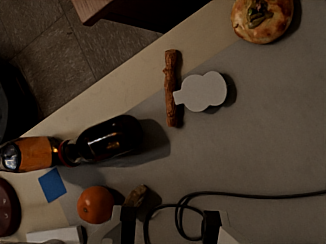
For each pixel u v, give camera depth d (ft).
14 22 5.857
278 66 1.815
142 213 2.188
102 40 5.202
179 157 2.066
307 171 1.791
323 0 1.697
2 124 5.370
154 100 2.107
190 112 2.021
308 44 1.752
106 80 2.236
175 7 2.468
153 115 2.116
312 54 1.748
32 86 5.789
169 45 2.051
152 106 2.115
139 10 2.289
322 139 1.754
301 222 1.818
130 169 2.203
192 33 1.991
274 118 1.839
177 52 2.034
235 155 1.933
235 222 1.957
